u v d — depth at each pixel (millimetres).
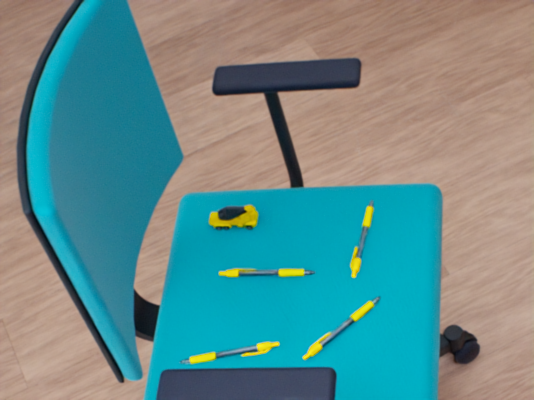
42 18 2783
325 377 1370
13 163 2530
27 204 1234
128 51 1492
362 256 1697
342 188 1771
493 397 2033
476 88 2414
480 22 2518
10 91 2659
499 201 2250
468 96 2406
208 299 1703
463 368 2073
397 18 2565
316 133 2419
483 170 2297
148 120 1595
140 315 1756
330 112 2444
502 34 2487
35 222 1245
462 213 2249
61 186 1304
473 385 2052
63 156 1338
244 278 1712
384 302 1650
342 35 2563
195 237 1768
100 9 1402
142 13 2722
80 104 1400
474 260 2188
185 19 2682
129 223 1594
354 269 1677
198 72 2577
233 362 1640
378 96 2446
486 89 2408
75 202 1364
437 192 1743
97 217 1461
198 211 1794
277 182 2367
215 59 2590
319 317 1655
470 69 2446
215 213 1758
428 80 2448
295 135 2426
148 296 2272
